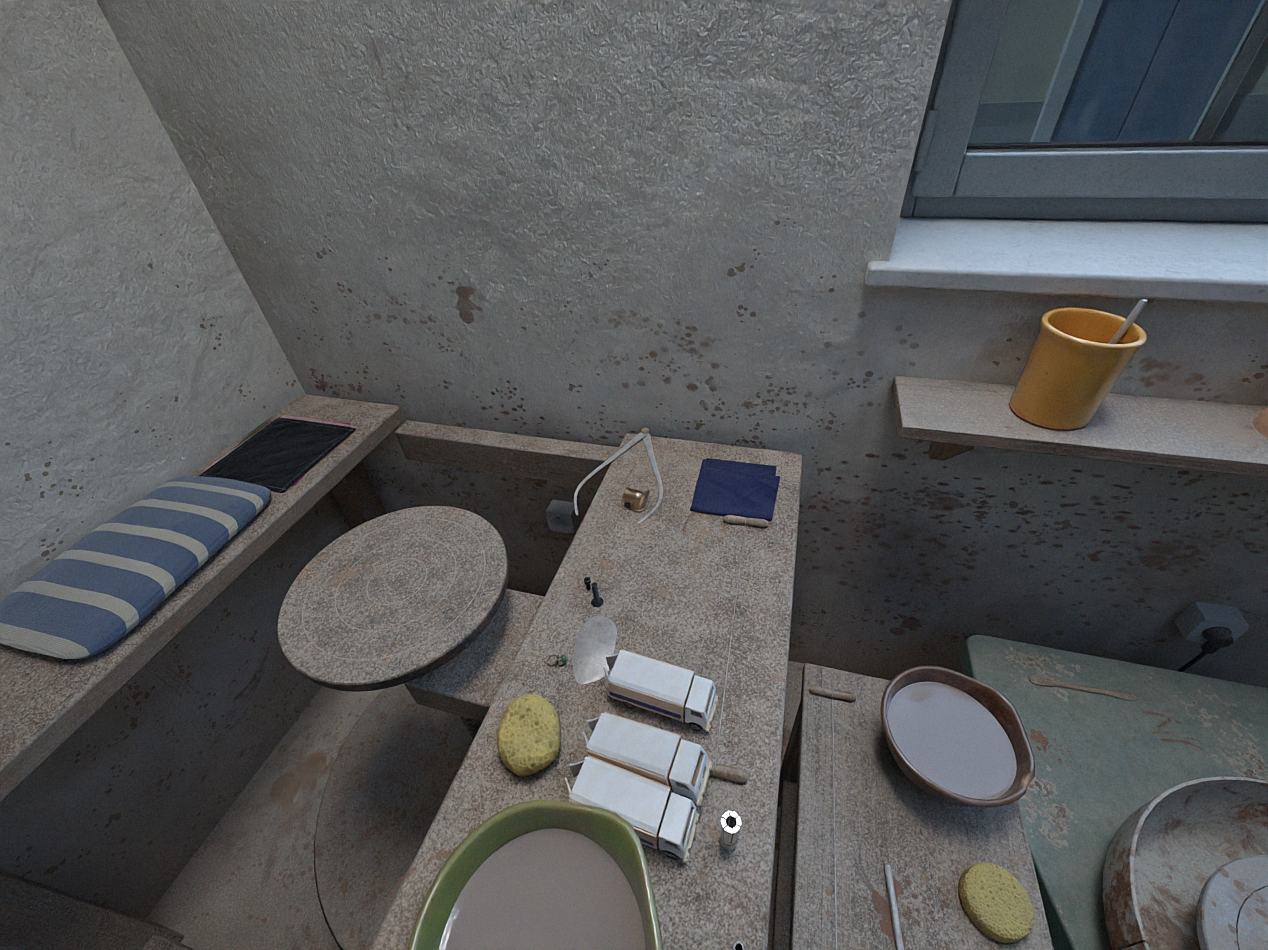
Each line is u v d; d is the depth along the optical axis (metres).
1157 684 0.959
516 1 0.695
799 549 1.185
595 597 0.741
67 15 0.813
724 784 0.565
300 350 1.217
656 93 0.717
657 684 0.599
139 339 0.959
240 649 1.232
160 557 0.815
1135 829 0.691
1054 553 1.009
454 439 1.151
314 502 1.005
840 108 0.674
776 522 0.853
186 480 0.973
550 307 0.969
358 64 0.796
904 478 0.994
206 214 1.038
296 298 1.121
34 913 0.833
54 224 0.830
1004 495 0.959
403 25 0.748
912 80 0.638
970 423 0.760
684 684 0.597
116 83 0.880
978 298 0.768
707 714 0.589
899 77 0.640
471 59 0.752
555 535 1.395
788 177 0.737
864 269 0.785
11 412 0.812
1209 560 0.930
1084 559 0.999
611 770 0.532
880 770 0.767
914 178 0.884
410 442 1.193
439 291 1.013
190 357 1.045
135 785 1.053
